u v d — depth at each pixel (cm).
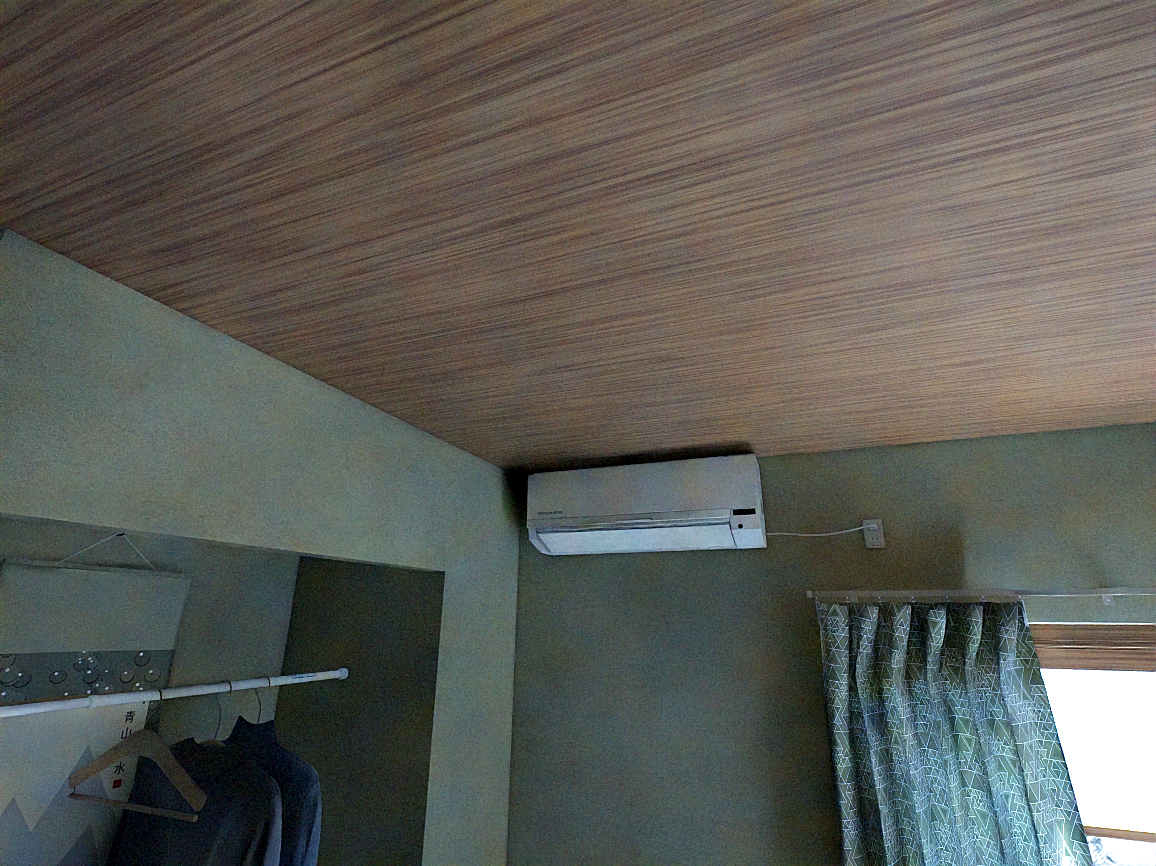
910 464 183.2
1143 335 114.1
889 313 106.5
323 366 130.5
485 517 203.9
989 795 143.9
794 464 196.4
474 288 99.2
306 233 85.2
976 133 67.0
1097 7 53.2
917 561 174.5
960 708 155.5
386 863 156.8
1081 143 68.4
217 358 113.8
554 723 199.8
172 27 55.5
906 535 177.7
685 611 195.0
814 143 68.6
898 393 144.0
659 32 55.7
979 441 178.1
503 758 197.5
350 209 80.2
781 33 55.7
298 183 75.4
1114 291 99.0
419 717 166.1
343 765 170.5
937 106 63.6
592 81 60.8
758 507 176.3
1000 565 166.6
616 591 205.8
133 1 53.2
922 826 145.7
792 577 186.0
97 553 143.5
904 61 58.5
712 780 177.0
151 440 100.3
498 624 204.2
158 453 101.2
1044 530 165.3
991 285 97.4
